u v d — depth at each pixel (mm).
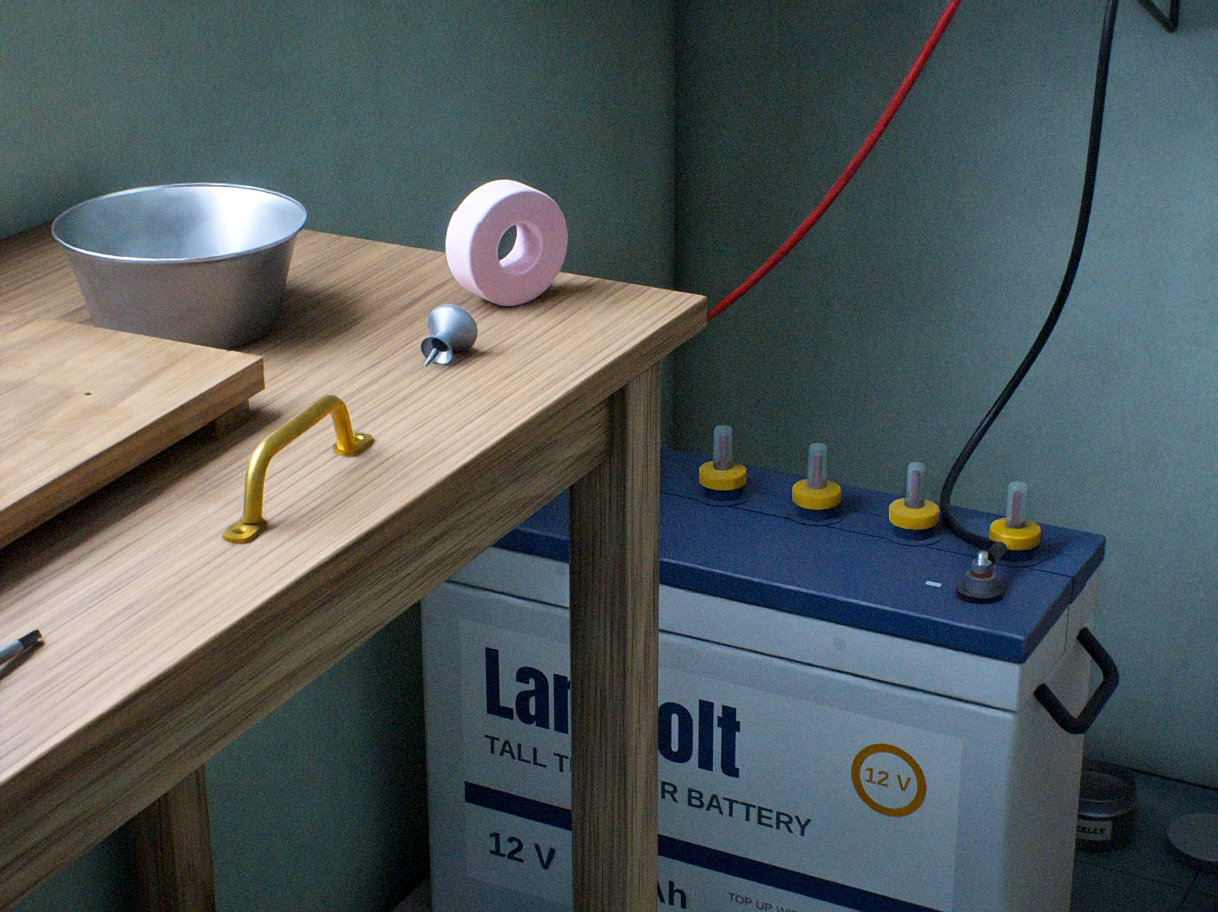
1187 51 2119
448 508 1184
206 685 1081
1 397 1192
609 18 2210
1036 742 1777
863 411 2396
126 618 1038
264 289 1331
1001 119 2221
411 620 2082
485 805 1982
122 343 1261
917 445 2382
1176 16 2108
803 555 1815
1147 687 2359
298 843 1981
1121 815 2256
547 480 1347
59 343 1261
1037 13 2170
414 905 2086
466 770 1978
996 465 2349
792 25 2284
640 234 2350
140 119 1626
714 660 1824
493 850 1995
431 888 2046
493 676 1929
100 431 1151
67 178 1570
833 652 1772
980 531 1853
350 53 1839
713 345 2449
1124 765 2402
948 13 1762
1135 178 2182
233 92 1715
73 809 1009
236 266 1305
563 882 1972
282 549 1101
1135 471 2284
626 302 1408
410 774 2130
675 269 2438
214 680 1086
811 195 2338
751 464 2479
